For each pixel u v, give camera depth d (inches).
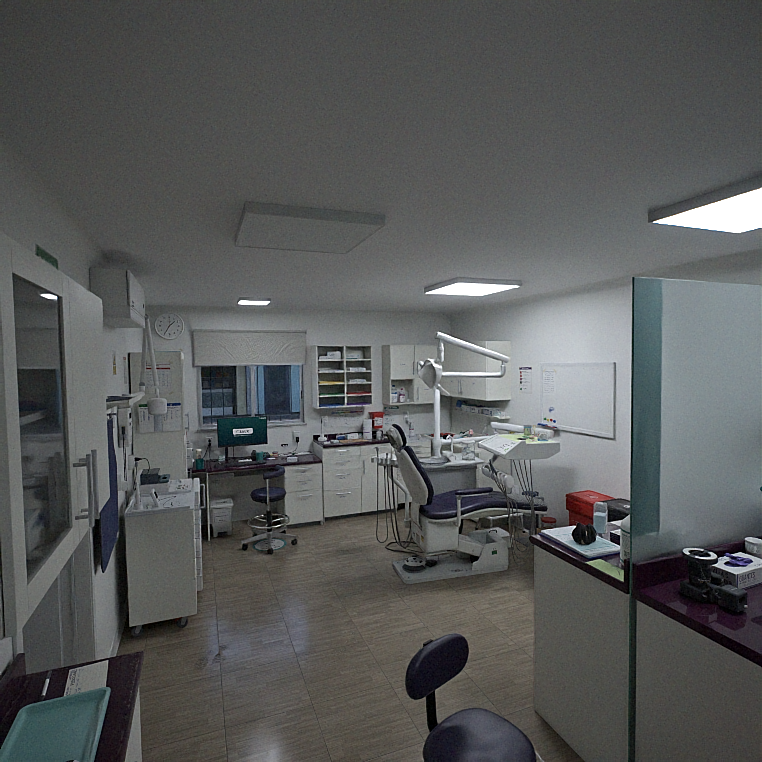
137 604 126.03
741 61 41.51
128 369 160.02
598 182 69.56
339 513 218.94
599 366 162.48
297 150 57.66
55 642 93.53
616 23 36.57
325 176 65.84
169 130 52.28
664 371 75.95
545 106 48.43
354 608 140.93
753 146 58.36
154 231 91.77
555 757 87.19
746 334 82.55
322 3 34.11
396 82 43.90
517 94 46.17
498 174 66.02
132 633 127.19
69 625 95.92
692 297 77.56
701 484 79.94
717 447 81.00
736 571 73.79
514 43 38.72
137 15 35.02
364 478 222.63
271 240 93.30
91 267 107.95
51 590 92.97
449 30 37.08
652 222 84.27
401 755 88.12
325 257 116.65
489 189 71.77
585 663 85.35
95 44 38.11
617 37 38.17
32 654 92.24
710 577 71.08
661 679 71.13
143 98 45.93
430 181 68.23
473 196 74.74
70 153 57.58
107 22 35.69
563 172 65.64
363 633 127.89
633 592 74.65
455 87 44.84
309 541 194.25
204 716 98.59
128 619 136.63
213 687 107.39
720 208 77.23
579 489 173.40
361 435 233.98
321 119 50.38
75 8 34.24
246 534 203.23
